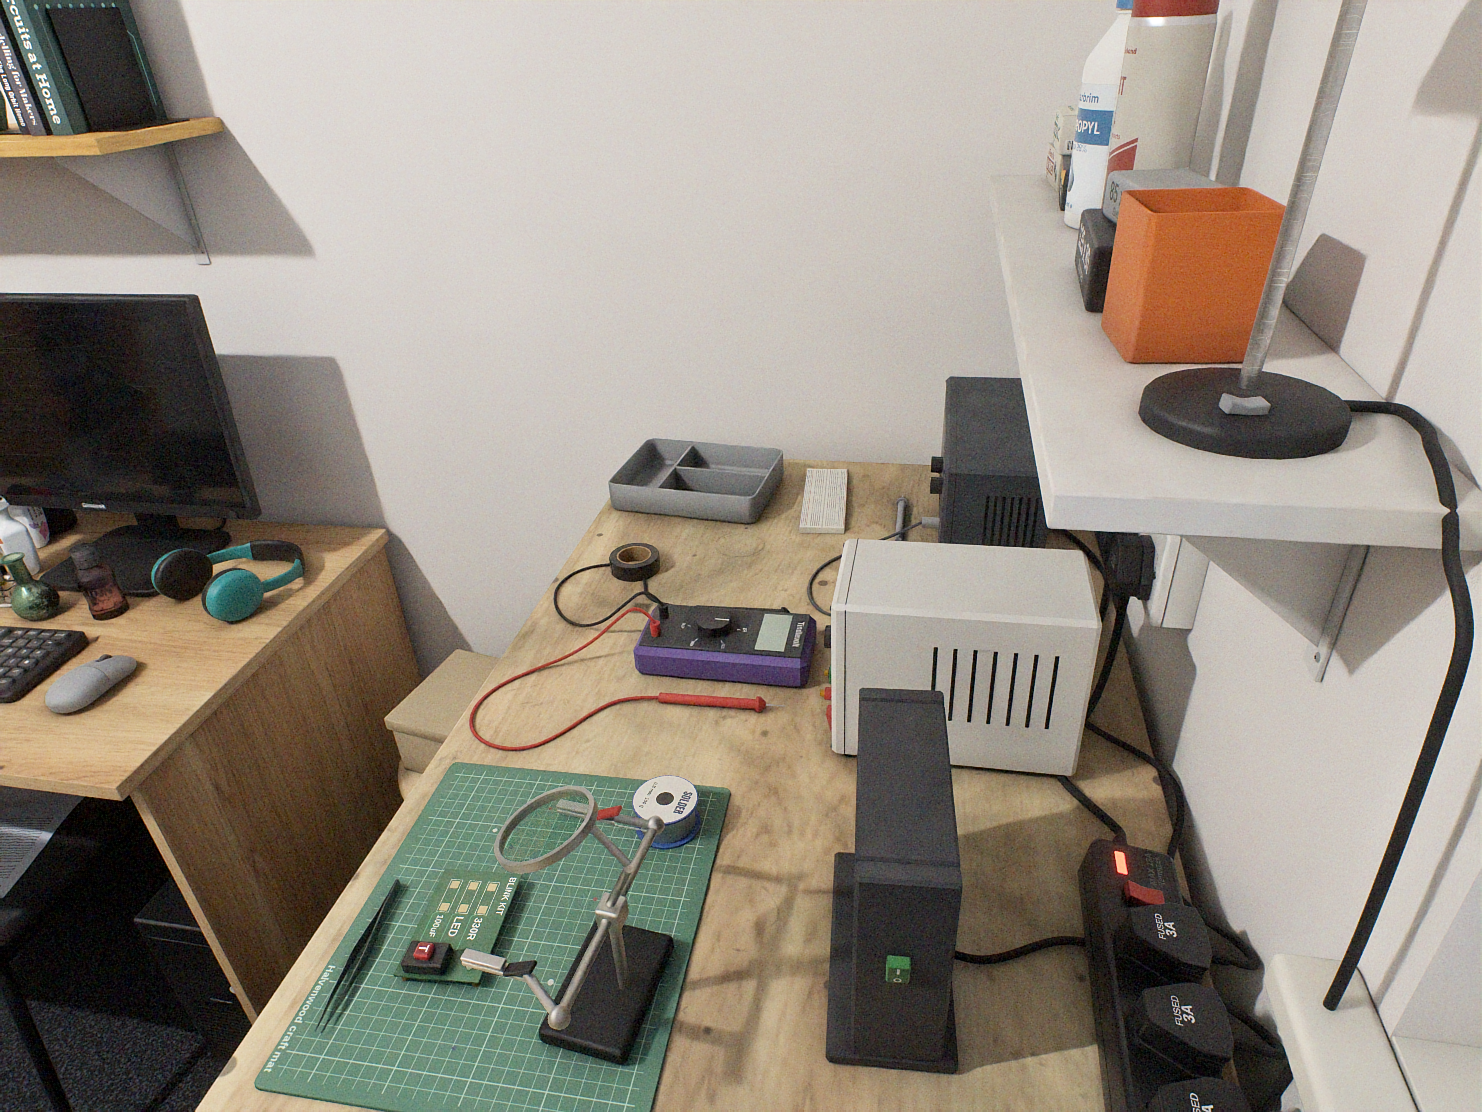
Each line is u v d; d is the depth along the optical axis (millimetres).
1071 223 806
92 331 1254
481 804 771
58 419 1333
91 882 1876
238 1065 590
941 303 1197
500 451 1441
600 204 1215
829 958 636
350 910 688
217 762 1209
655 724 851
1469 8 410
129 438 1324
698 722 851
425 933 653
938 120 1089
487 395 1394
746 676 885
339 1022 609
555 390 1368
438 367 1386
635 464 1275
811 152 1133
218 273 1375
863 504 1199
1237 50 736
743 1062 577
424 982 631
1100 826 725
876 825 514
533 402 1386
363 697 1524
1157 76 654
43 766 1078
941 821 514
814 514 1163
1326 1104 398
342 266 1331
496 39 1135
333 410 1461
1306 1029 425
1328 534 378
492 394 1392
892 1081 563
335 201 1282
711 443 1288
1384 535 374
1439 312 419
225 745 1221
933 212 1142
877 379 1266
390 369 1403
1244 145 704
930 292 1193
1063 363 524
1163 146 675
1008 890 678
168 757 1128
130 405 1297
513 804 769
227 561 1471
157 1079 1518
